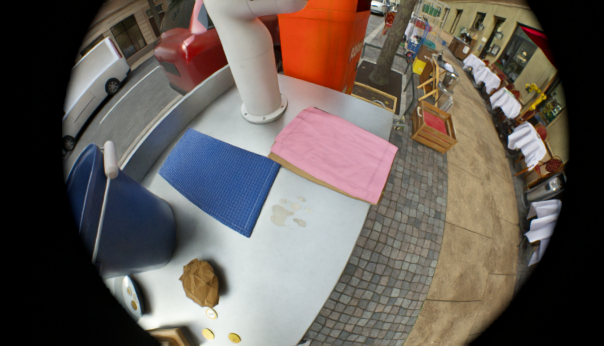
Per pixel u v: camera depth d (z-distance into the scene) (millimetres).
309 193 246
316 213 226
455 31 5149
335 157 271
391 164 271
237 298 133
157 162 253
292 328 112
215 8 131
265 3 142
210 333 77
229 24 158
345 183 246
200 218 202
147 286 88
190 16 610
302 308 135
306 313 130
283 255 185
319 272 172
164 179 232
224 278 149
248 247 187
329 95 398
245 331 97
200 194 222
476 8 2765
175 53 700
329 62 485
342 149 282
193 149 279
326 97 392
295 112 355
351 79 728
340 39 408
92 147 67
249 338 90
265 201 233
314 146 283
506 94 1406
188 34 666
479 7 2523
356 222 218
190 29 660
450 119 1317
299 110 359
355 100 391
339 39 408
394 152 280
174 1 644
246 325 105
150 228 117
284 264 177
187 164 256
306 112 339
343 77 557
